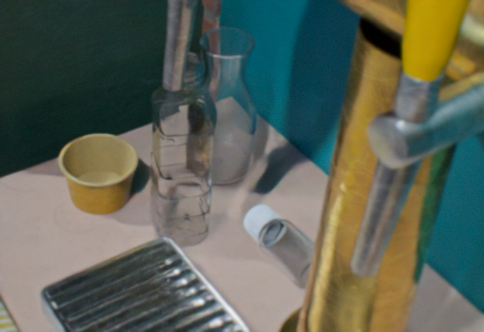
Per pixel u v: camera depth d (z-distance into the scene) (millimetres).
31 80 907
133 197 848
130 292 748
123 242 801
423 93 362
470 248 731
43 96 927
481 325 730
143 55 971
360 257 425
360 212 559
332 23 795
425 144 376
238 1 921
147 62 981
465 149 699
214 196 850
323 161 879
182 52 535
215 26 972
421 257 588
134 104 1006
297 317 722
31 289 755
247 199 847
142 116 1025
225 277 769
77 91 949
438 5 333
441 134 380
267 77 919
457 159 711
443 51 348
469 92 391
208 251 793
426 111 369
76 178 860
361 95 518
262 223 780
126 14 926
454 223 739
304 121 885
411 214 551
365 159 535
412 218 554
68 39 903
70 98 949
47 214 828
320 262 615
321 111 854
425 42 346
